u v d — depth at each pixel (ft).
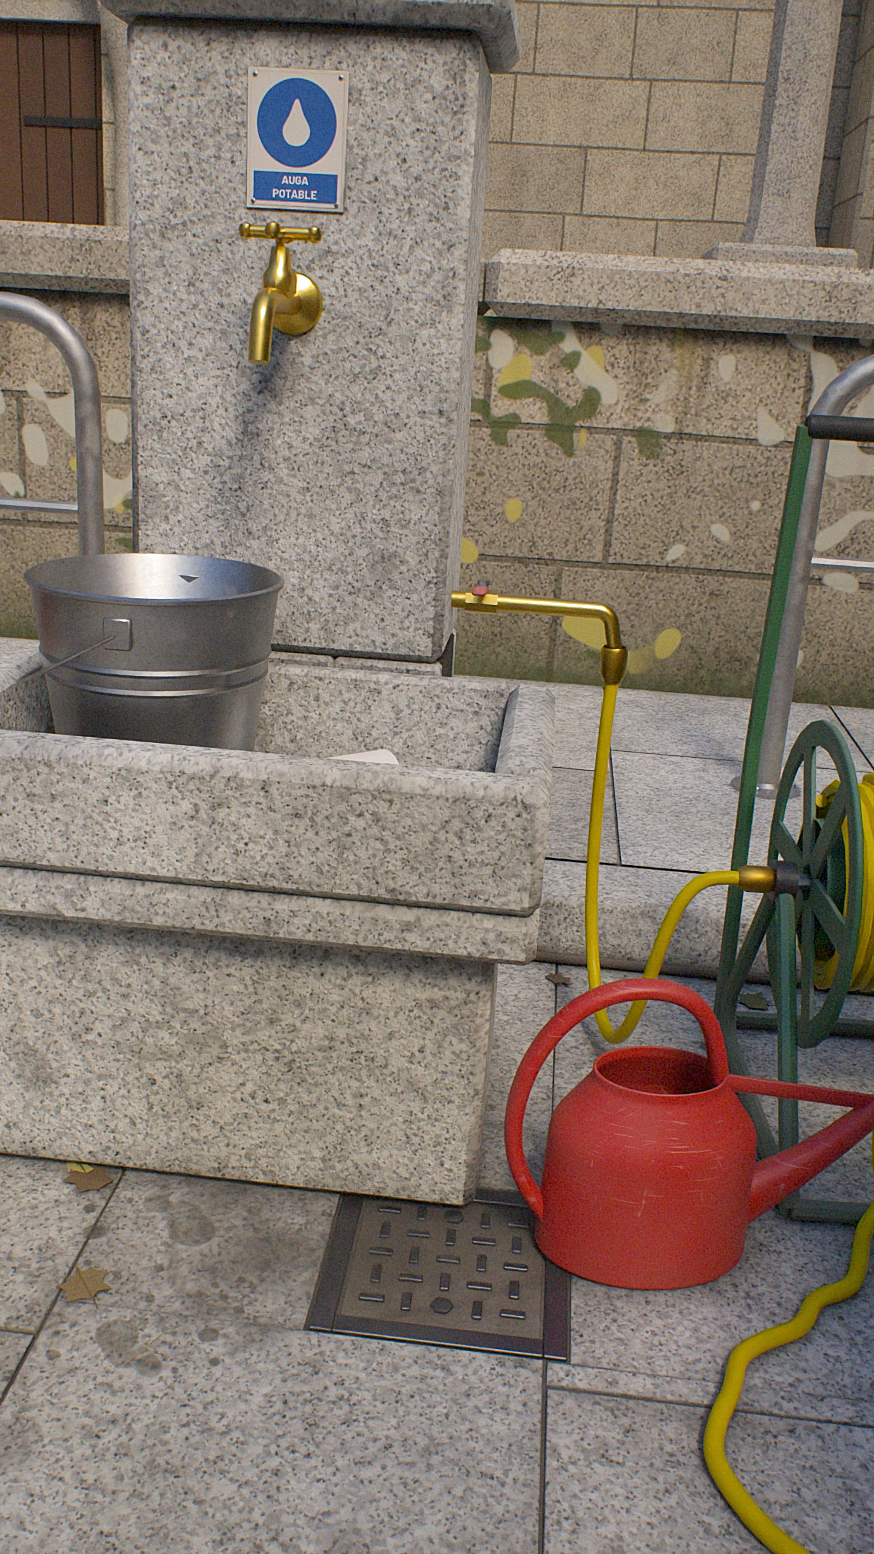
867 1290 4.342
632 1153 4.135
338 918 4.143
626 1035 5.393
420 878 4.072
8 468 10.382
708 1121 4.174
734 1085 4.308
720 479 9.847
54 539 10.520
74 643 4.298
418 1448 3.617
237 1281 4.202
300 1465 3.540
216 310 4.881
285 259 4.541
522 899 4.058
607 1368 3.950
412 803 3.999
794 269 9.263
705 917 6.373
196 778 4.047
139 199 4.790
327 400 4.940
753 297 9.286
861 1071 5.673
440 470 4.976
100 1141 4.651
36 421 10.245
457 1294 4.223
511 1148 4.293
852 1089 5.529
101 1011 4.488
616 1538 3.384
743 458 9.784
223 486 5.079
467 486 10.056
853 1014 6.162
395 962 4.315
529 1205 4.377
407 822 4.019
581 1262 4.282
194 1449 3.570
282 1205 4.578
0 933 4.435
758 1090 4.320
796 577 7.768
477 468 10.007
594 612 5.442
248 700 4.561
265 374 4.934
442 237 4.723
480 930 4.105
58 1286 4.118
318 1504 3.427
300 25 4.587
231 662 4.409
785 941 4.916
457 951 4.135
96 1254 4.284
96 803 4.108
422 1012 4.361
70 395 10.150
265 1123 4.557
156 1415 3.673
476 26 4.487
